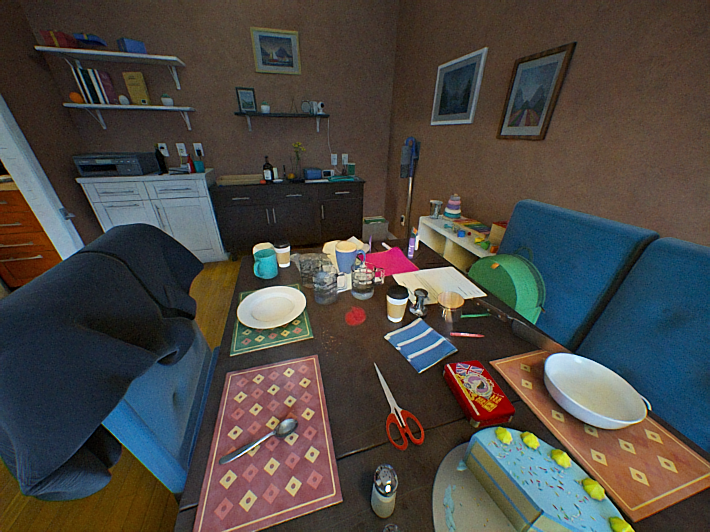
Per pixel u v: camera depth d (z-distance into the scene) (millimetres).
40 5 1840
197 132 2416
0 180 1798
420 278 972
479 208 1714
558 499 322
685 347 636
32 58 1850
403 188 2740
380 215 3353
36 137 1798
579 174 1123
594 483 325
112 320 507
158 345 605
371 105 2723
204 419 495
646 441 460
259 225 2552
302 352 644
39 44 1919
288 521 366
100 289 503
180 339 657
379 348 657
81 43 1972
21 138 1677
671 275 658
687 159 826
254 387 551
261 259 917
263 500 383
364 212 3270
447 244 1579
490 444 378
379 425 485
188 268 837
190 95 2282
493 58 1473
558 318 944
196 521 363
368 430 477
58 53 1844
